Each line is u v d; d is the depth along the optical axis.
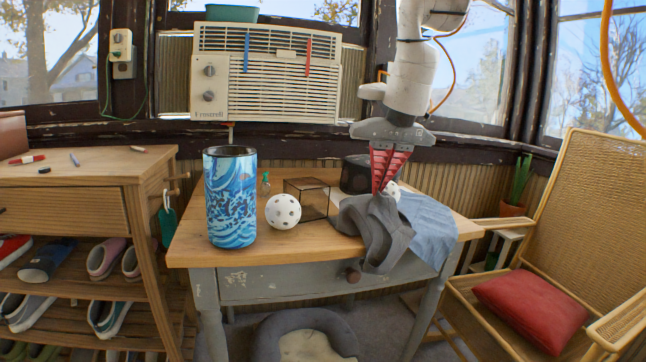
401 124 0.412
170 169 0.794
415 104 0.380
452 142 1.097
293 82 0.783
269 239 0.482
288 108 0.805
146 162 0.569
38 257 0.554
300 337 0.979
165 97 0.869
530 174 1.111
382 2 0.884
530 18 1.064
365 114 1.029
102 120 0.748
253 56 0.739
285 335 0.985
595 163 0.686
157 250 0.767
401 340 1.061
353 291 0.559
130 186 0.488
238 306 1.157
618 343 0.286
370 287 0.568
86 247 0.733
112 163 0.543
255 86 0.772
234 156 0.383
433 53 0.340
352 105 1.046
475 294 0.728
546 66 1.097
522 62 1.152
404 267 0.573
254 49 0.738
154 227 0.945
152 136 0.820
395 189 0.635
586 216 0.693
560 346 0.458
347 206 0.518
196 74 0.705
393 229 0.490
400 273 0.576
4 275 0.505
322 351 0.915
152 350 0.636
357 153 1.038
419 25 0.316
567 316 0.536
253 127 0.870
